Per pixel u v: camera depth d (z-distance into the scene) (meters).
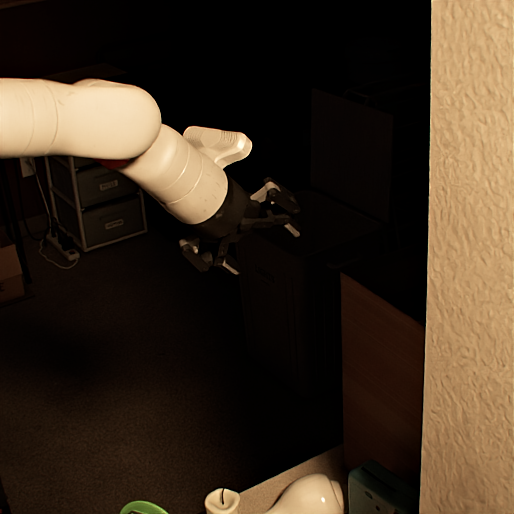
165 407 3.073
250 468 2.759
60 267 4.076
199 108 4.735
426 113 5.641
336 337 3.019
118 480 2.743
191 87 4.665
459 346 0.753
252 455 2.815
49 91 0.786
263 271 3.017
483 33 0.627
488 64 0.632
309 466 1.349
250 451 2.833
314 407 3.019
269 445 2.854
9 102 0.748
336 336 3.017
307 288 2.860
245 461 2.791
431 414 0.815
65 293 3.856
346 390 1.266
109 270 4.024
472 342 0.737
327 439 2.861
